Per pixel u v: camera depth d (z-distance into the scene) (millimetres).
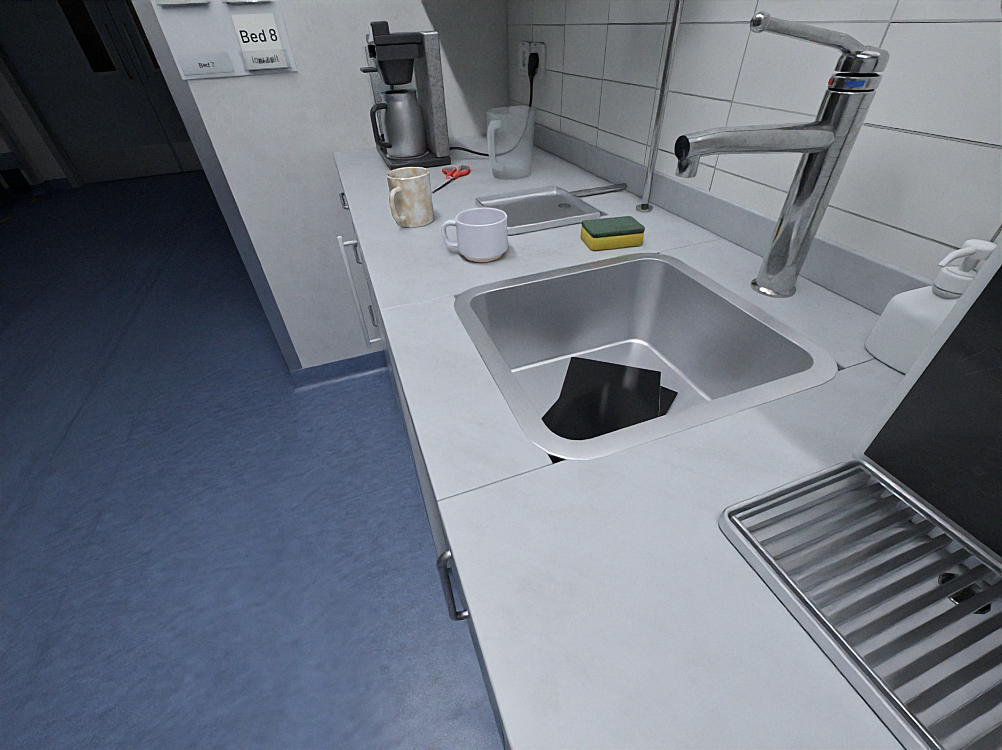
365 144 1442
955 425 304
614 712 257
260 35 1197
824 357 503
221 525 1385
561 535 345
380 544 1314
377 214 940
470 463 404
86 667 1087
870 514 334
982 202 459
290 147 1376
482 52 1405
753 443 410
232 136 1311
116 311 2487
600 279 715
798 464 389
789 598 290
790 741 243
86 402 1877
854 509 351
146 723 994
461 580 321
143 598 1215
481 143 1435
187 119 1252
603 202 945
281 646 1107
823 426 423
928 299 444
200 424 1745
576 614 299
